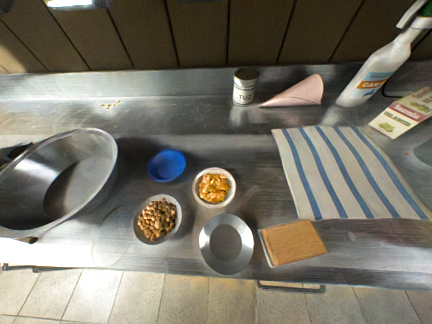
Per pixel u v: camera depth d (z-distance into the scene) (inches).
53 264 10.14
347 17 13.78
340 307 31.89
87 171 14.20
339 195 11.75
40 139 17.33
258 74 16.09
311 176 12.80
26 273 38.38
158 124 17.73
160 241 9.91
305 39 15.32
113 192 12.97
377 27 14.27
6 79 20.06
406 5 12.96
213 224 10.63
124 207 12.15
